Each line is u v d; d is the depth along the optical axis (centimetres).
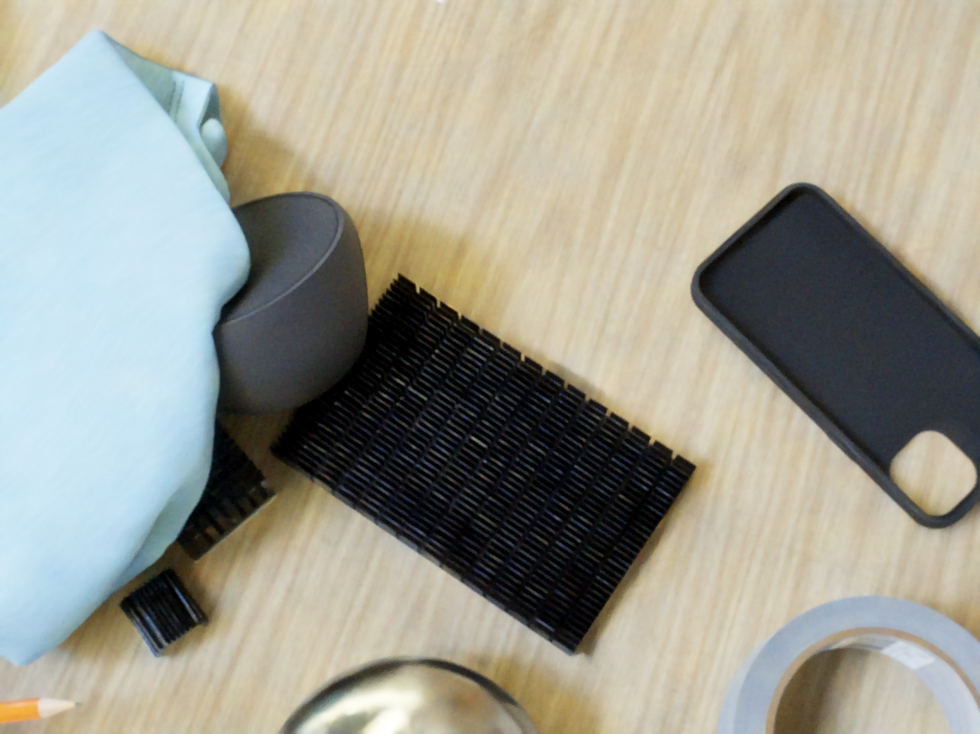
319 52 77.7
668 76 77.6
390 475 71.7
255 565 71.4
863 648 70.6
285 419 73.1
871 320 74.2
